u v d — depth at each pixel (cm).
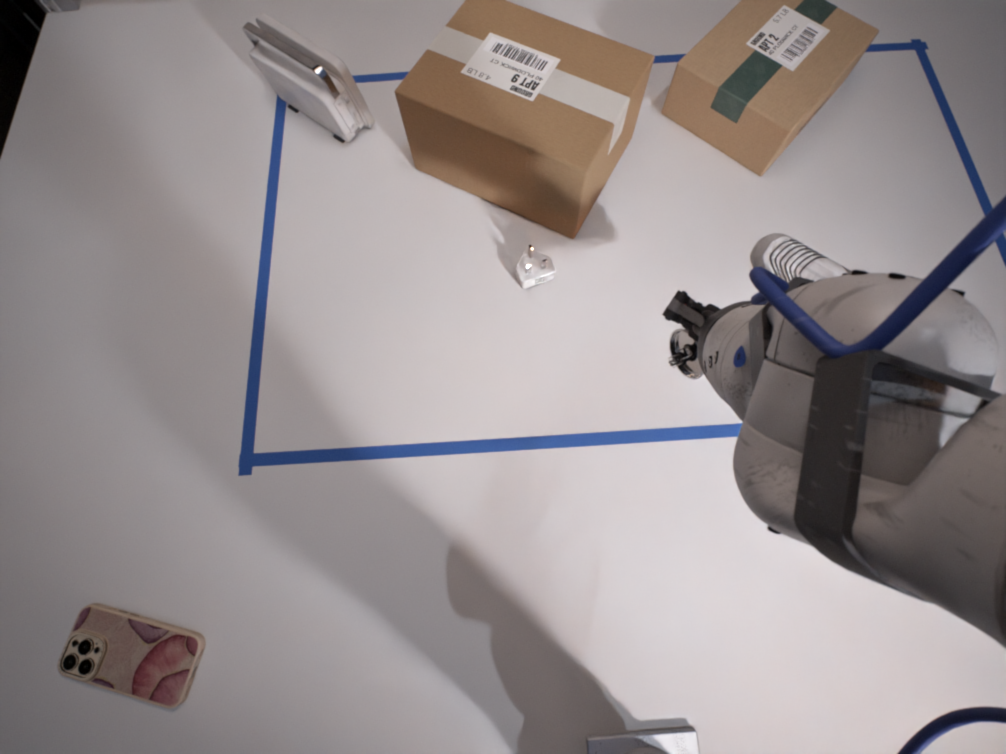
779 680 54.3
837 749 52.3
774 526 18.6
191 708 54.4
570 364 65.7
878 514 13.9
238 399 65.0
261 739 53.5
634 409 63.7
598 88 61.6
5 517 60.9
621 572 58.0
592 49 63.5
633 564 58.2
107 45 84.4
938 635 55.3
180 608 57.5
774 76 68.2
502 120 60.3
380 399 64.7
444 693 54.5
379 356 66.5
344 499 61.0
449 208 73.2
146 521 60.5
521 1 85.6
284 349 67.0
